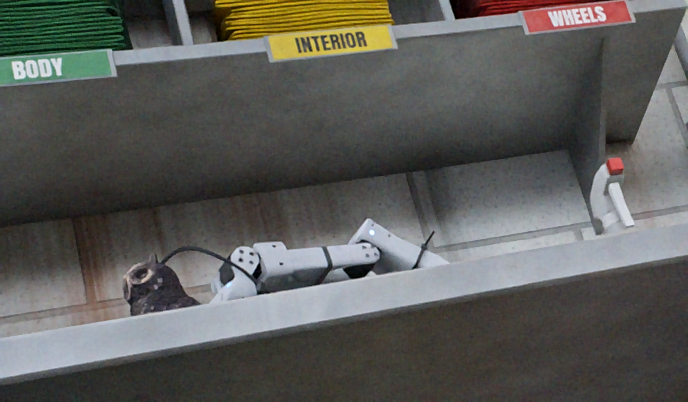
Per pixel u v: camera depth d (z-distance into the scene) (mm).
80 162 1513
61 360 912
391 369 1083
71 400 953
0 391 908
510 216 1754
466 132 1697
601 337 1167
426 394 1162
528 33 1516
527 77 1623
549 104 1696
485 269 1015
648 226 1797
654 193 1823
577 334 1141
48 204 1571
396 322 1000
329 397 1098
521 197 1771
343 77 1509
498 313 1044
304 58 1432
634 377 1300
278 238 1664
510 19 1522
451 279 1005
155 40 1747
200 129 1520
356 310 976
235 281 1241
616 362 1242
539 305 1055
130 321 934
